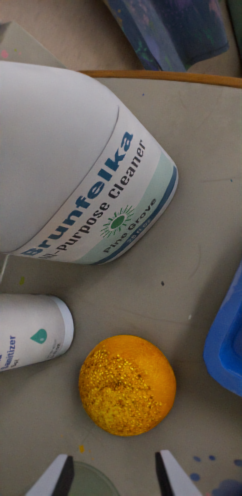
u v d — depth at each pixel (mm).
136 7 277
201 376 177
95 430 206
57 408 227
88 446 206
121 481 186
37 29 241
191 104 215
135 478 181
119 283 219
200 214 197
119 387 167
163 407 165
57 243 154
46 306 213
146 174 162
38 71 100
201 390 175
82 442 209
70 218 142
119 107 127
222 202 191
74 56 293
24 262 274
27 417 242
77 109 109
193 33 395
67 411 222
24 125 99
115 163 136
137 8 279
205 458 162
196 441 168
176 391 182
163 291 201
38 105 99
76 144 115
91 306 228
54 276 252
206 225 194
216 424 164
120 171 142
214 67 616
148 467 179
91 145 120
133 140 140
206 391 173
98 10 291
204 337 181
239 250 180
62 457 80
